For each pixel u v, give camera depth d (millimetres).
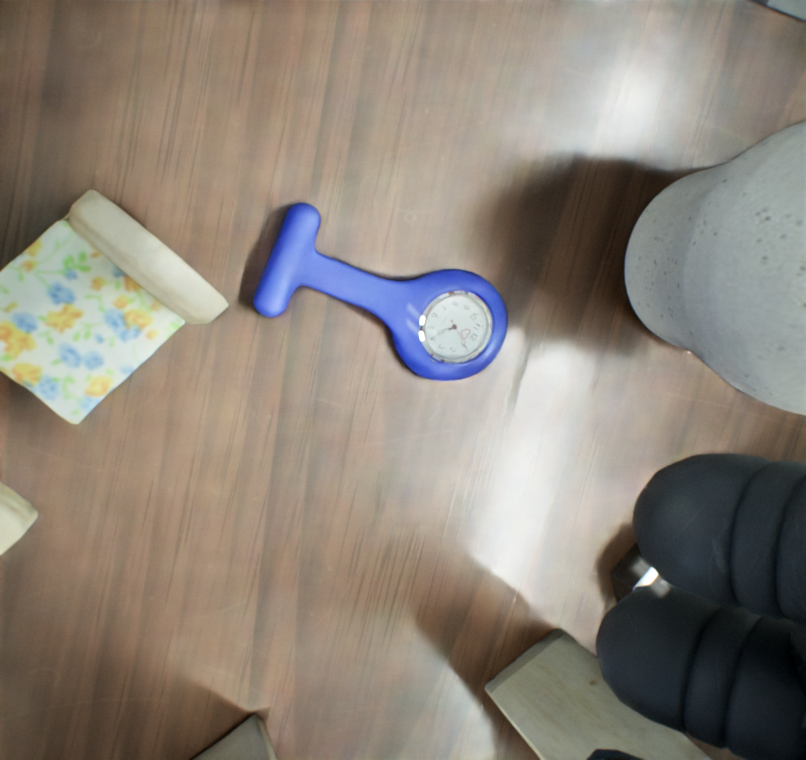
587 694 305
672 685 110
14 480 257
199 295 183
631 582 333
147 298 220
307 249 263
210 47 249
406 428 298
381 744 325
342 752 319
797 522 90
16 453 255
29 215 242
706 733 109
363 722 320
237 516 284
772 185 236
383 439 296
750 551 92
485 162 286
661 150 309
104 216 175
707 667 108
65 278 211
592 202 304
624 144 303
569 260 306
